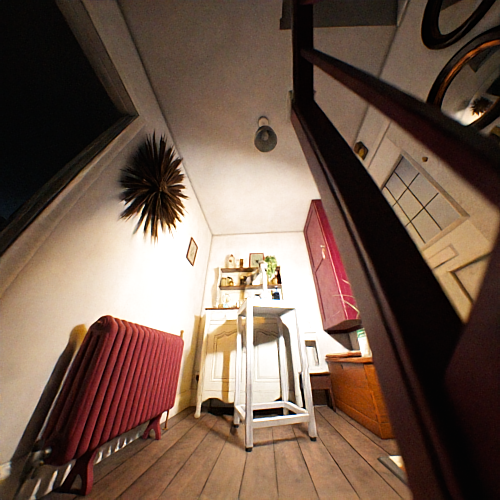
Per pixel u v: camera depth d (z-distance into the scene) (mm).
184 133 1691
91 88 1339
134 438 984
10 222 568
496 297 96
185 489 611
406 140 1118
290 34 1121
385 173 1355
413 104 161
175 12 1025
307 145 455
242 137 1740
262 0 991
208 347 1744
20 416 519
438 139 130
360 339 1395
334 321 1788
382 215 250
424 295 180
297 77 524
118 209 1024
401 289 186
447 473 111
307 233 2815
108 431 661
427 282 188
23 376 539
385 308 185
